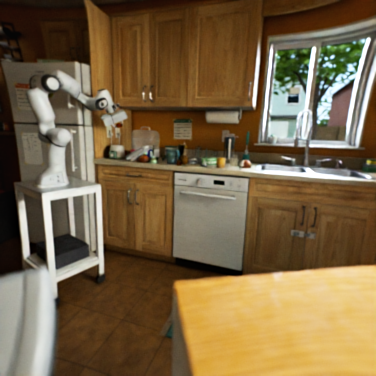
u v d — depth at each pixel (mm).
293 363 412
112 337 1384
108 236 2287
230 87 1961
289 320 502
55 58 2442
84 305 1627
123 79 2250
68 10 2657
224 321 493
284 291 596
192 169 1854
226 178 1802
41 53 2869
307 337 463
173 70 2084
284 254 1783
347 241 1634
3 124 2999
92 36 1997
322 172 1999
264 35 2102
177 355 574
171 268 2105
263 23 2089
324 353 437
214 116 2104
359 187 1555
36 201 2286
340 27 1936
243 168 1882
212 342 441
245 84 1921
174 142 2540
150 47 2112
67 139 1608
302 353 431
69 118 1995
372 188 1534
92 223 2237
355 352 450
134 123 2649
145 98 2211
